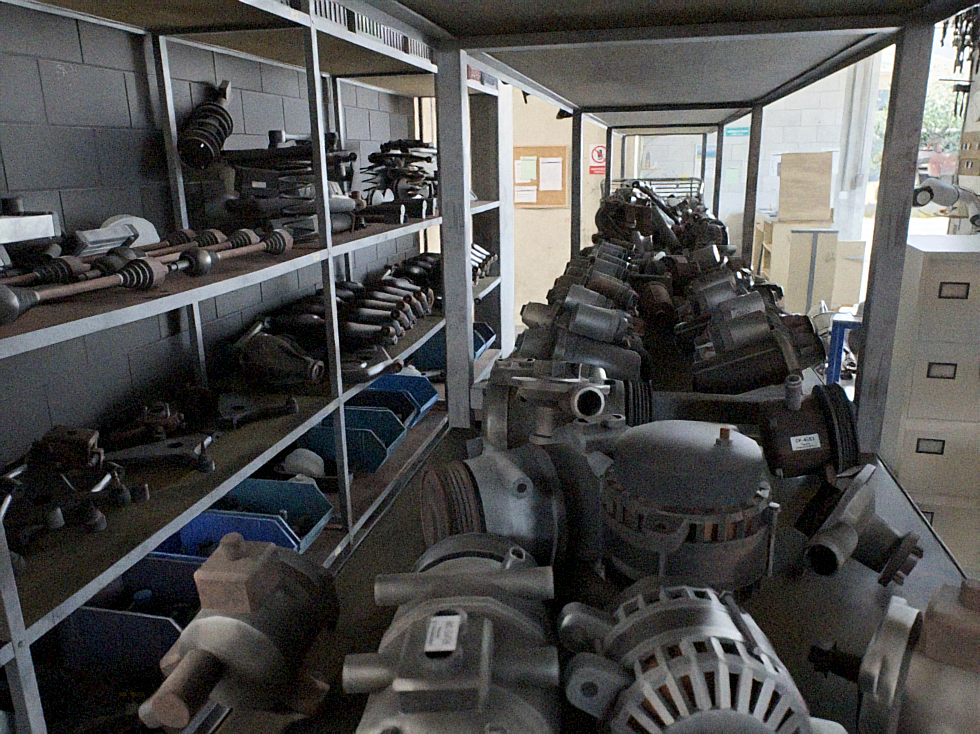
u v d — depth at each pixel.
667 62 1.331
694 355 1.408
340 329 3.373
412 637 0.425
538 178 7.316
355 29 3.089
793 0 0.812
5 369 2.264
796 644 0.634
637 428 0.654
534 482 0.699
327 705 0.573
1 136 2.216
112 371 2.713
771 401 0.942
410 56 3.696
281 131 3.066
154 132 2.881
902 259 0.962
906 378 2.855
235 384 3.239
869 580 0.727
